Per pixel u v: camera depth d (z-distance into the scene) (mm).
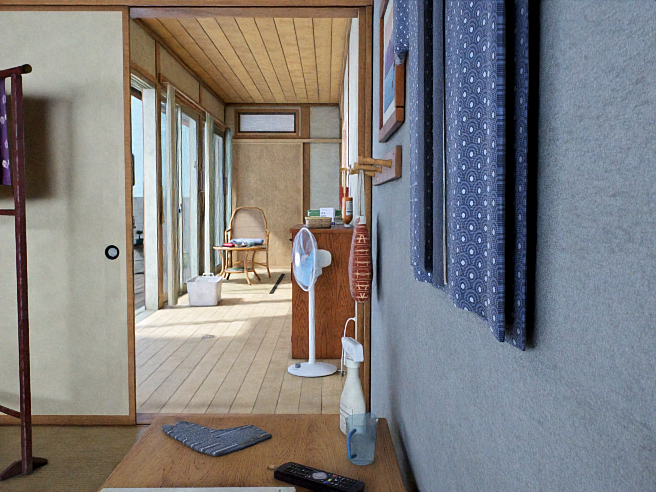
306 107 9206
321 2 2574
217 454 1375
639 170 378
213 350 4099
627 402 392
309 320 3585
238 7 2616
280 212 9278
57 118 2627
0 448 2452
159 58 5617
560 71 506
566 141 493
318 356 3879
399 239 1630
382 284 2126
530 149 580
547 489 533
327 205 9306
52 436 2579
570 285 484
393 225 1779
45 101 2623
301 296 3856
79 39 2606
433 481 1101
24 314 2180
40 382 2697
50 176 2642
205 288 5851
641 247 375
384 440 1475
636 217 381
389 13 1790
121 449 2445
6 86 2620
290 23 5129
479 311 647
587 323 452
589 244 449
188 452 1401
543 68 546
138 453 1395
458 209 673
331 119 9226
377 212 2347
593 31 444
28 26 2604
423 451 1216
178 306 5853
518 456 614
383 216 2096
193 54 6202
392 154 1643
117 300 2673
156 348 4152
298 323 3867
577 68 472
